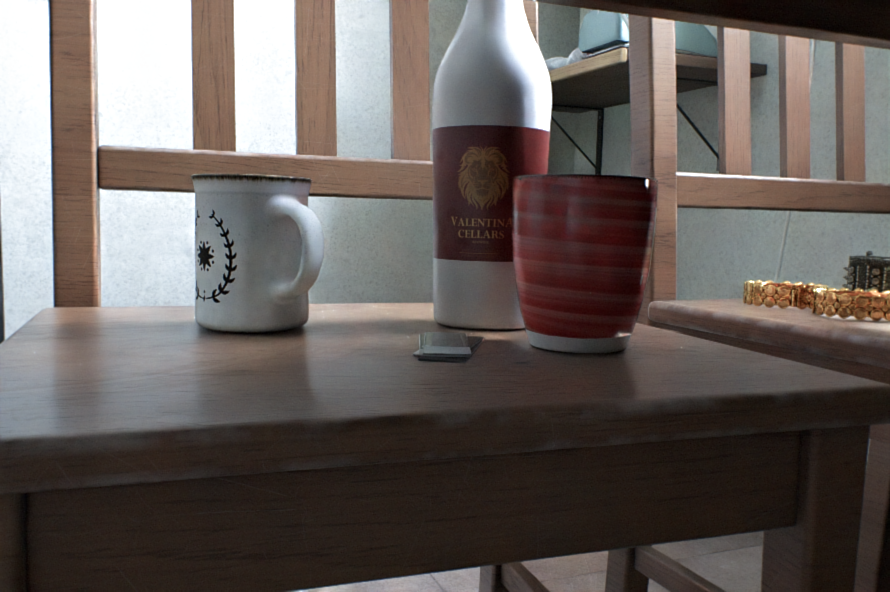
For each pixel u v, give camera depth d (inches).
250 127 67.20
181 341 18.60
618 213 17.42
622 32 52.21
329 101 27.65
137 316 22.68
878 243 47.68
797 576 16.05
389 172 28.17
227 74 26.55
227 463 11.42
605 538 14.59
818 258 51.75
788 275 54.06
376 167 28.00
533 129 21.02
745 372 16.46
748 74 33.42
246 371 15.32
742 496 15.51
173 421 11.60
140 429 11.20
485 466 13.66
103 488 11.69
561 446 13.21
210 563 12.31
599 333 18.01
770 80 55.29
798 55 34.56
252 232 19.47
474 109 20.66
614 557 33.52
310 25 27.43
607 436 13.43
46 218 62.20
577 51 58.44
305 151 27.39
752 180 33.25
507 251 21.10
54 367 15.27
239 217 19.40
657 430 13.73
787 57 34.30
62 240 24.57
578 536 14.40
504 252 21.09
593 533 14.50
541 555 14.19
